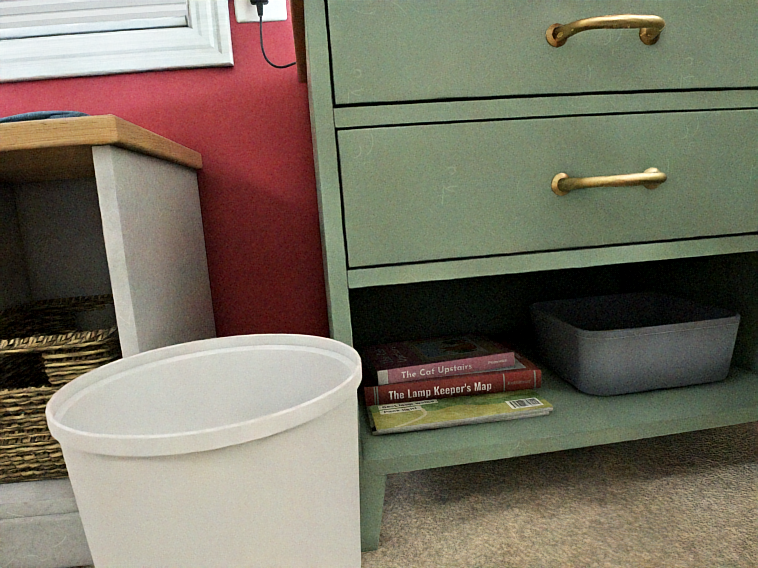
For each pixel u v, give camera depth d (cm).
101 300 82.5
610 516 57.6
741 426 75.3
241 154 90.4
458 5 48.0
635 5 49.9
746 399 60.2
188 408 46.3
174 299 68.2
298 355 46.2
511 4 48.6
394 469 54.2
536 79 49.9
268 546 30.4
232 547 29.5
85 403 38.2
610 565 50.0
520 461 71.3
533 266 52.7
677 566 48.9
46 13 84.9
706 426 57.8
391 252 50.7
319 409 31.0
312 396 45.9
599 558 51.1
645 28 49.9
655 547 51.9
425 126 49.3
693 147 52.7
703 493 60.1
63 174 76.7
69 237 86.7
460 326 95.5
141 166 59.4
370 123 48.8
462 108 49.6
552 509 59.9
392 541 56.6
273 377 47.4
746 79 52.2
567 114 50.8
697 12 50.6
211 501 28.6
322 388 44.9
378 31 47.6
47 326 82.0
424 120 49.3
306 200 92.8
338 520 34.2
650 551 51.4
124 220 52.5
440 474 69.7
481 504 62.1
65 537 54.6
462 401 64.5
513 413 60.3
